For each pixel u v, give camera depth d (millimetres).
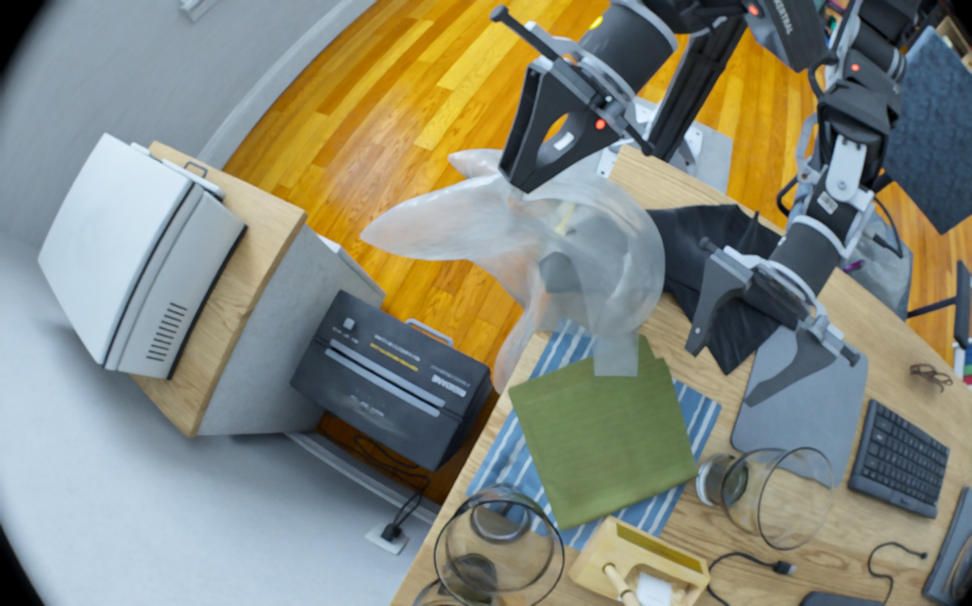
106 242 423
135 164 458
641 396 396
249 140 1386
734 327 415
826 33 1495
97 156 476
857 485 341
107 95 699
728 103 1394
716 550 354
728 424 390
